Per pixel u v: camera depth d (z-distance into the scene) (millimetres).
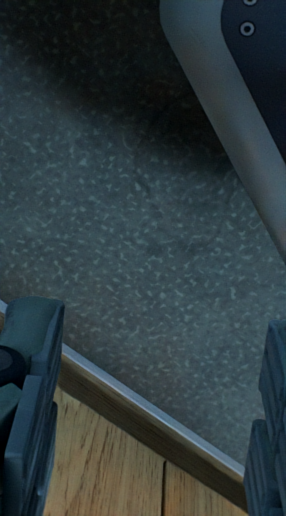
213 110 553
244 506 962
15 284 913
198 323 925
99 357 948
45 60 809
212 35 527
